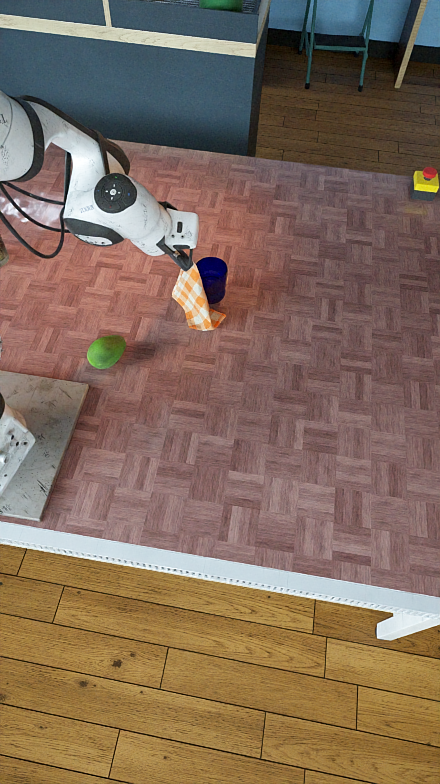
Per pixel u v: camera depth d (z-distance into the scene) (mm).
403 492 1064
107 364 1171
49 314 1290
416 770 1385
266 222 1498
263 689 1476
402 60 3129
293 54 3457
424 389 1202
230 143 1927
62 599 1589
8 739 1396
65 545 989
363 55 3147
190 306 1291
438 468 1095
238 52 1655
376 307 1334
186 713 1440
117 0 1590
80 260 1393
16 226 1458
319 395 1185
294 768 1380
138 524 1012
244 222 1495
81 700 1449
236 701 1459
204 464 1084
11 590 1599
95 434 1115
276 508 1038
